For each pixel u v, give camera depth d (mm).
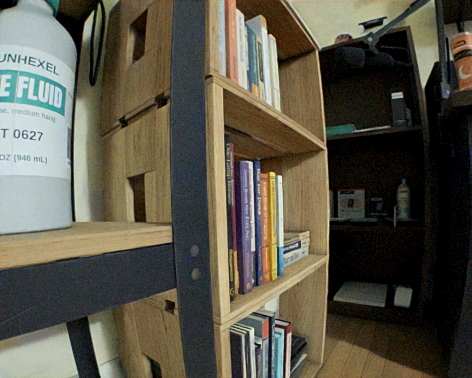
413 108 960
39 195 144
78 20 363
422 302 781
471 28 749
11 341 326
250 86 380
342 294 1031
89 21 400
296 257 575
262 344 400
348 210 1138
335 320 955
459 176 542
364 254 1177
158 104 328
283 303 719
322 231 633
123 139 387
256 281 401
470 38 370
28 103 130
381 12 983
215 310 287
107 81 412
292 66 625
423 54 910
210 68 254
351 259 1220
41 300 98
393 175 1058
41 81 135
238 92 298
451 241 645
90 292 119
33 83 131
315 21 1205
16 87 123
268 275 427
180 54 157
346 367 640
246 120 393
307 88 609
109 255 128
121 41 377
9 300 86
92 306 119
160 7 303
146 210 356
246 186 358
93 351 406
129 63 372
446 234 727
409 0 885
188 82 166
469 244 463
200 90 176
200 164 180
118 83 384
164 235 160
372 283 1143
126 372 472
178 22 152
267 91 421
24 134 131
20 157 131
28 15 118
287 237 520
